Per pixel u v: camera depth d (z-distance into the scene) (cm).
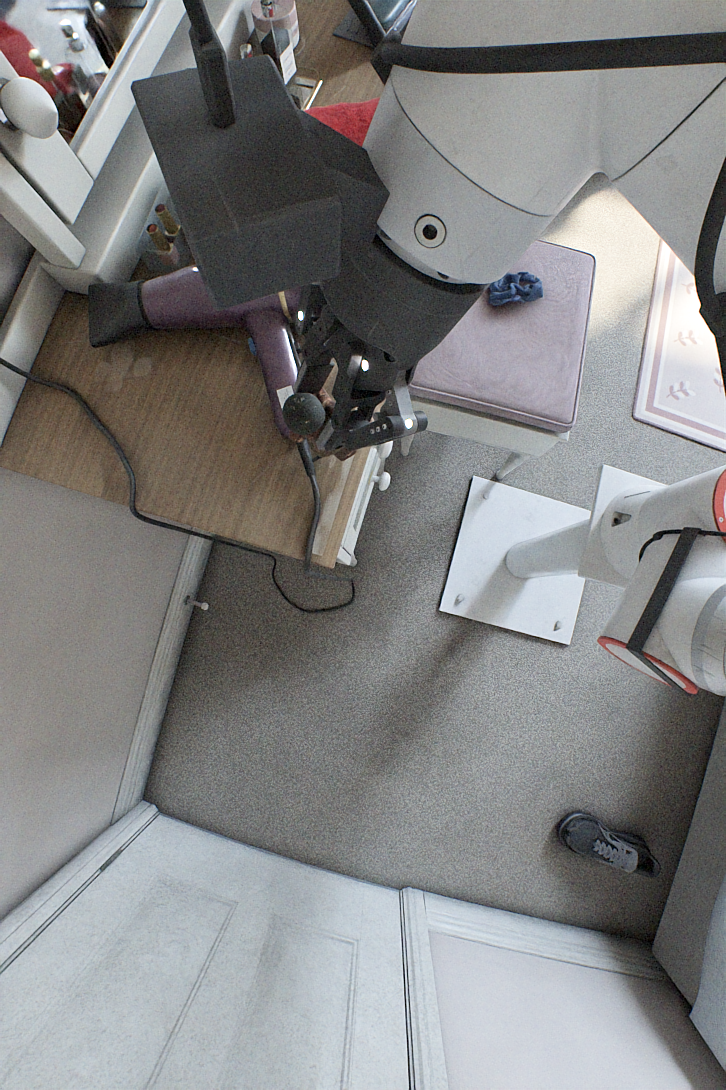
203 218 10.0
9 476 50.4
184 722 116.0
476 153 11.1
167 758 115.1
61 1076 49.4
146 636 98.7
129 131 42.7
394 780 114.2
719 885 89.9
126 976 65.9
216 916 85.6
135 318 40.9
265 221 10.3
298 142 10.6
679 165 9.6
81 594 71.3
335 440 29.2
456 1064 66.1
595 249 127.5
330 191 10.5
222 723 115.9
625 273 126.7
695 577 39.1
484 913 107.6
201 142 10.3
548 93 9.4
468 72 8.7
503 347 76.6
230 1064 57.9
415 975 82.0
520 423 79.7
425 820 113.2
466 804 113.4
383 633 117.7
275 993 71.6
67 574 66.4
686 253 12.0
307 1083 57.9
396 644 117.5
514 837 112.4
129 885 85.2
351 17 49.3
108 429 44.7
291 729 115.7
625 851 102.1
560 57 7.7
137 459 44.4
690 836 103.2
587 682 116.0
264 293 13.0
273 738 115.5
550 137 10.4
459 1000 79.7
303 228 11.0
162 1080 52.6
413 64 9.7
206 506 43.9
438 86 10.2
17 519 53.5
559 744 114.6
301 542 43.4
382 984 79.4
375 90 48.5
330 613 118.3
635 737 114.5
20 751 64.2
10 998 56.0
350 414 27.4
